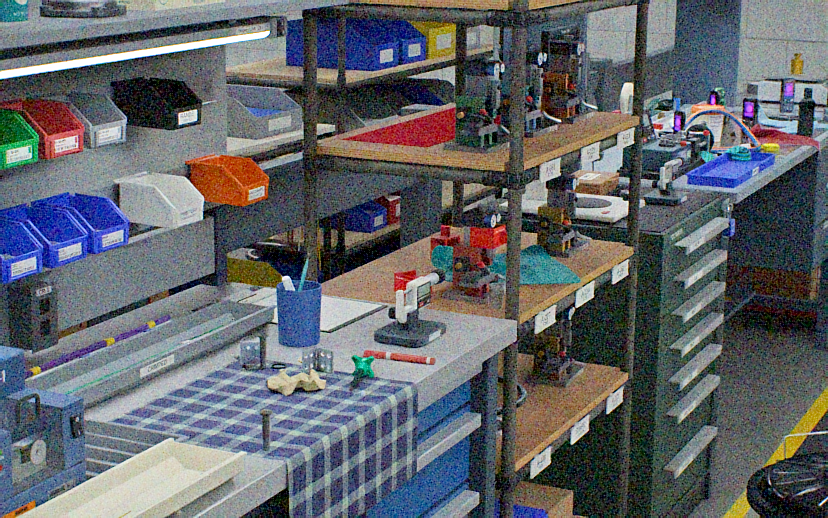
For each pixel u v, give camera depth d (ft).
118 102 9.867
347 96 20.797
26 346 9.268
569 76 12.476
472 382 10.494
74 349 9.721
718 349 15.043
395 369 9.397
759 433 17.675
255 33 9.676
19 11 8.022
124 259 10.244
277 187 13.954
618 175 15.400
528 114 11.471
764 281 21.814
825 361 20.361
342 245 19.332
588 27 27.309
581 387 12.677
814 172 19.083
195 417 8.516
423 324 10.101
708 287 14.795
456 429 10.155
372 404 8.734
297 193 14.344
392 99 21.414
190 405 8.708
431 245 12.273
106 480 7.292
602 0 11.565
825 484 11.296
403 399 8.993
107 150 9.917
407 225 16.712
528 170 10.636
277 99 18.386
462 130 10.831
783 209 19.331
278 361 9.516
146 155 10.292
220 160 10.930
